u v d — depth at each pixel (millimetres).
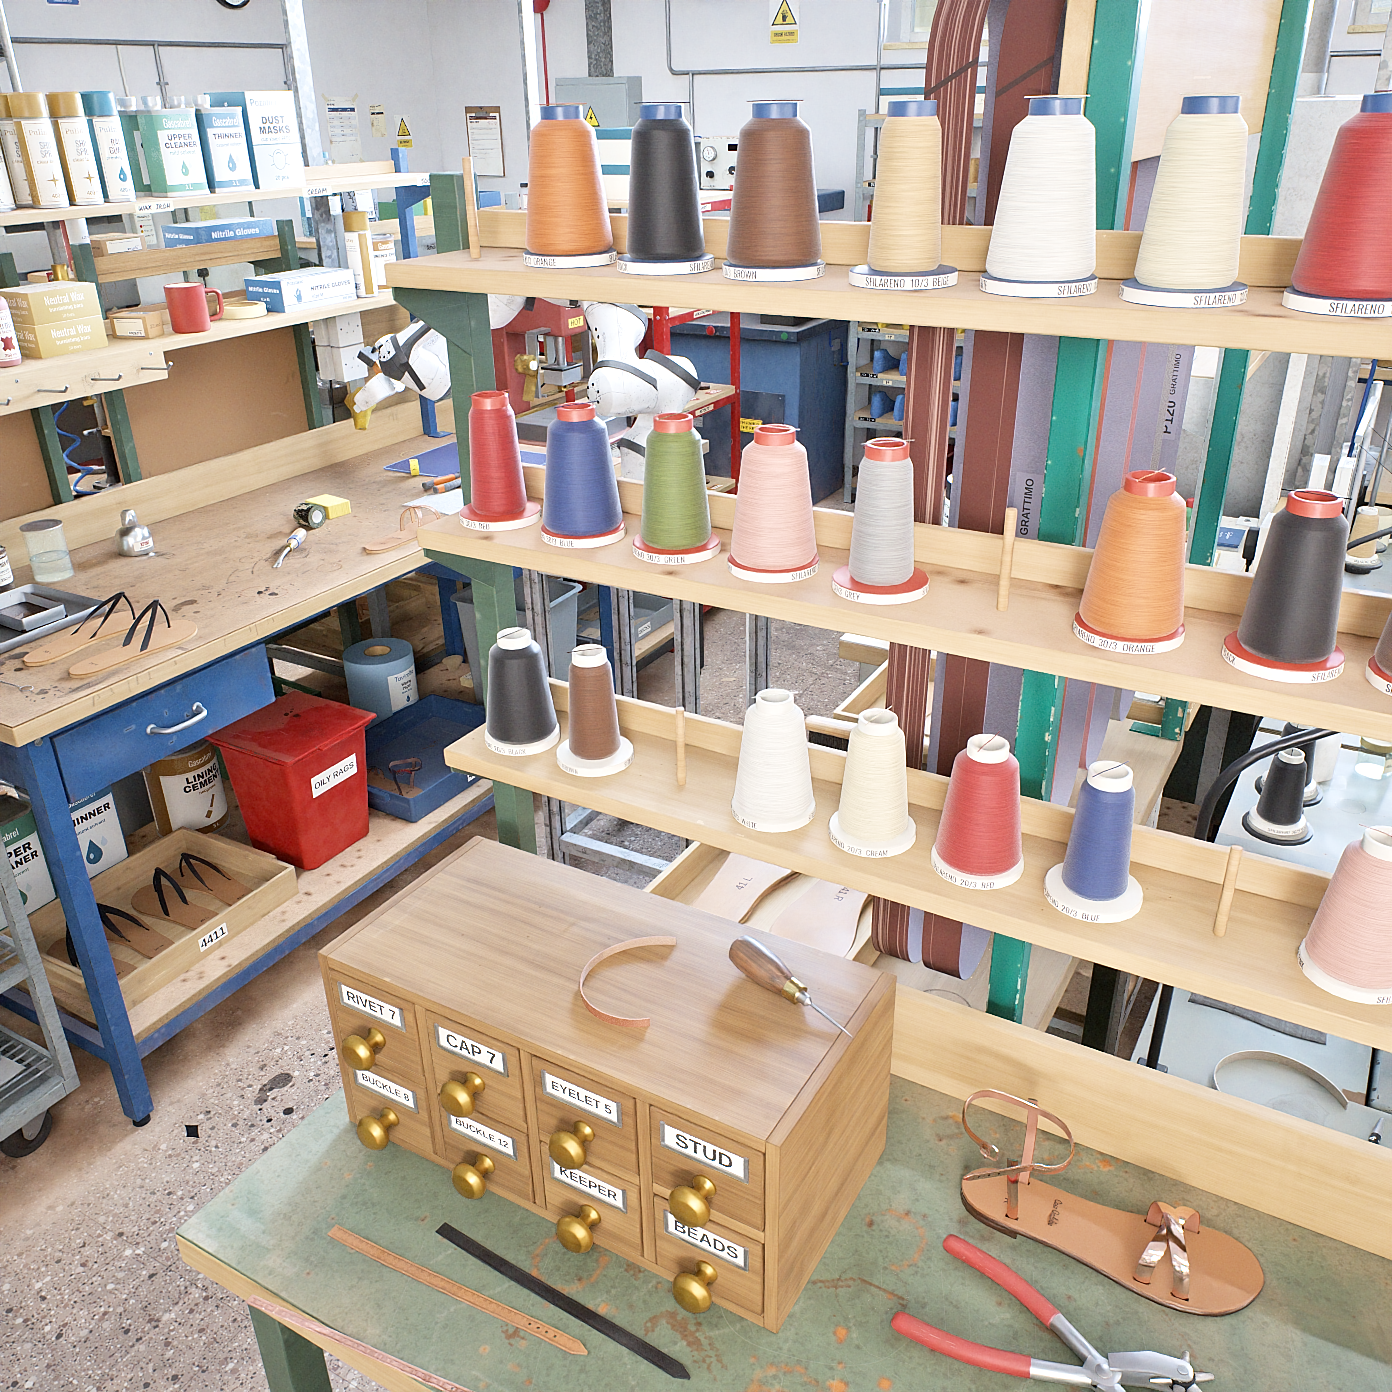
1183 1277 975
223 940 2570
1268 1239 1042
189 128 2565
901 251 798
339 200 3285
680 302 861
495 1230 1065
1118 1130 1110
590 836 3297
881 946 1288
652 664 4282
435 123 6575
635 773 1128
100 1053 2347
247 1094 2464
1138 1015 2624
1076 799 1728
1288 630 764
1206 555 1745
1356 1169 1004
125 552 2661
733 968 1063
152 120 2499
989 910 931
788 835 1030
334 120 5999
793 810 1031
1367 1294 993
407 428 3524
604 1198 1013
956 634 853
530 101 3708
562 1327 980
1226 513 2850
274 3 5576
